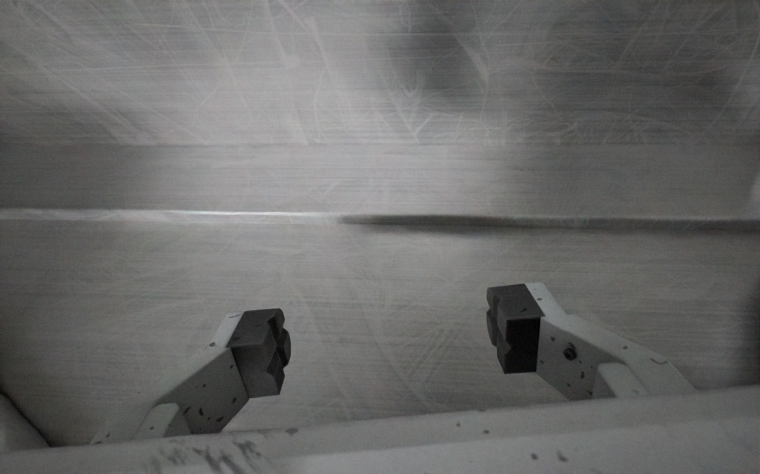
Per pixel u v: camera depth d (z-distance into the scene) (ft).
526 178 0.983
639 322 0.766
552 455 0.165
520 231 0.926
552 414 0.185
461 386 0.707
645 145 1.040
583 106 0.961
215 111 1.042
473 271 0.861
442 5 0.797
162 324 0.818
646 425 0.173
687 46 0.831
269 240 0.949
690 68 0.869
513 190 0.959
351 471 0.169
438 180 0.995
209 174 1.057
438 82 0.934
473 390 0.701
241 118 1.055
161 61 0.936
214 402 0.294
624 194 0.931
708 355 0.719
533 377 0.710
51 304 0.864
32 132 1.143
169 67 0.947
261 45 0.889
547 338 0.293
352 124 1.048
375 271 0.875
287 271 0.888
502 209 0.921
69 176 1.082
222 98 1.008
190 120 1.071
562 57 0.867
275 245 0.938
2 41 0.921
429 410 0.684
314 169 1.047
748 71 0.866
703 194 0.918
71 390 0.739
